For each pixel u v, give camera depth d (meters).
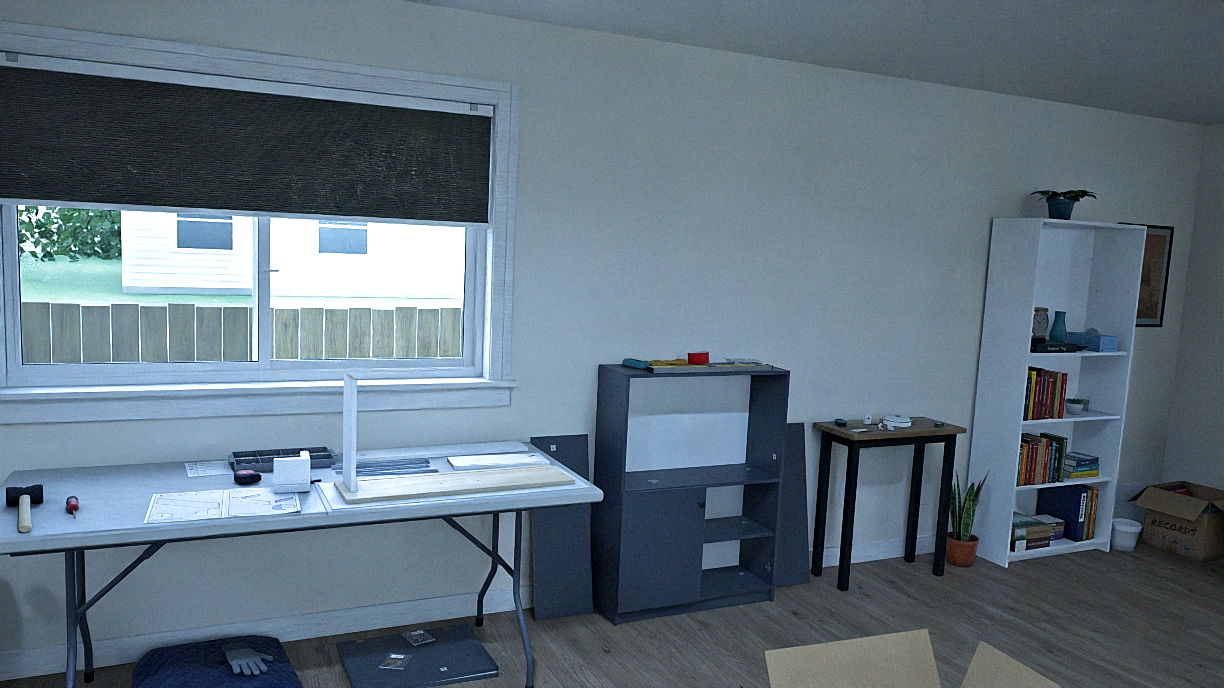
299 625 3.481
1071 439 5.204
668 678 3.319
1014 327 4.617
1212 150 5.349
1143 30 3.286
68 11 2.925
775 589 4.234
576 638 3.615
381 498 2.832
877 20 3.321
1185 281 5.495
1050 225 4.908
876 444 4.230
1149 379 5.471
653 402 4.010
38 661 3.118
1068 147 4.925
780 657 2.826
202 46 3.086
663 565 3.789
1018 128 4.751
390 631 3.600
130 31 3.005
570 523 3.843
